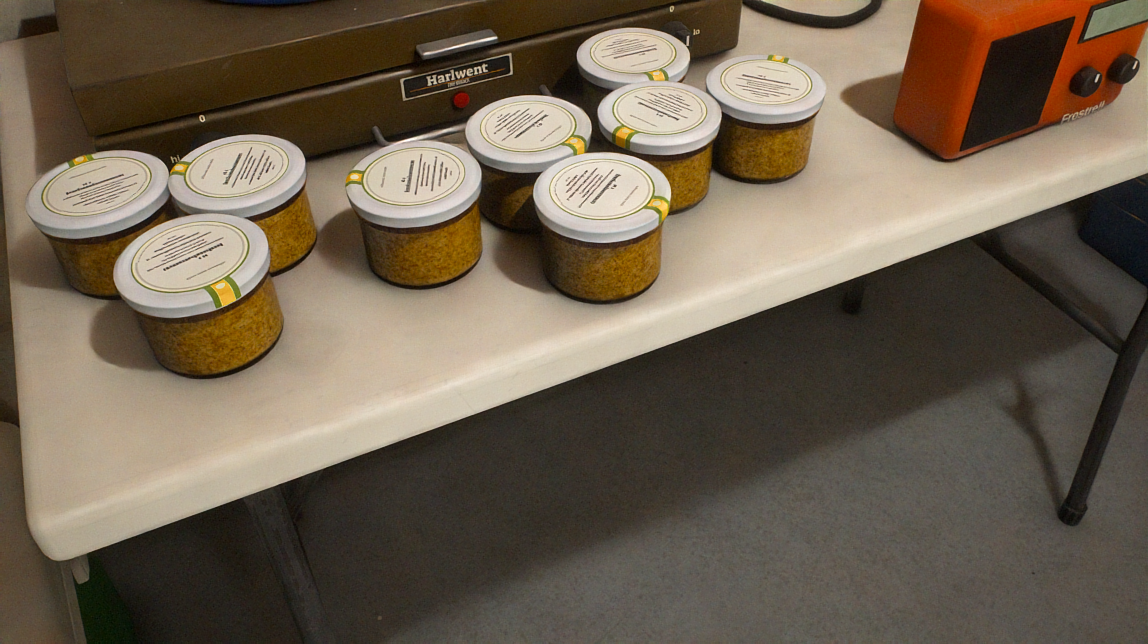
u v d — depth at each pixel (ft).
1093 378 5.164
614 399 5.100
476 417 5.020
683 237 2.170
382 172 1.998
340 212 2.258
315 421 1.784
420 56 2.303
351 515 4.574
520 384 1.935
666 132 2.097
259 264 1.782
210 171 2.010
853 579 4.282
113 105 2.088
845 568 4.324
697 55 2.714
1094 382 5.142
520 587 4.276
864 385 5.150
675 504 4.595
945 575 4.290
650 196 1.922
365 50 2.266
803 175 2.343
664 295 2.024
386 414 1.824
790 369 5.245
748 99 2.195
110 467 1.705
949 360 5.279
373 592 4.267
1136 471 4.701
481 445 4.880
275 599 4.248
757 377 5.204
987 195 2.284
